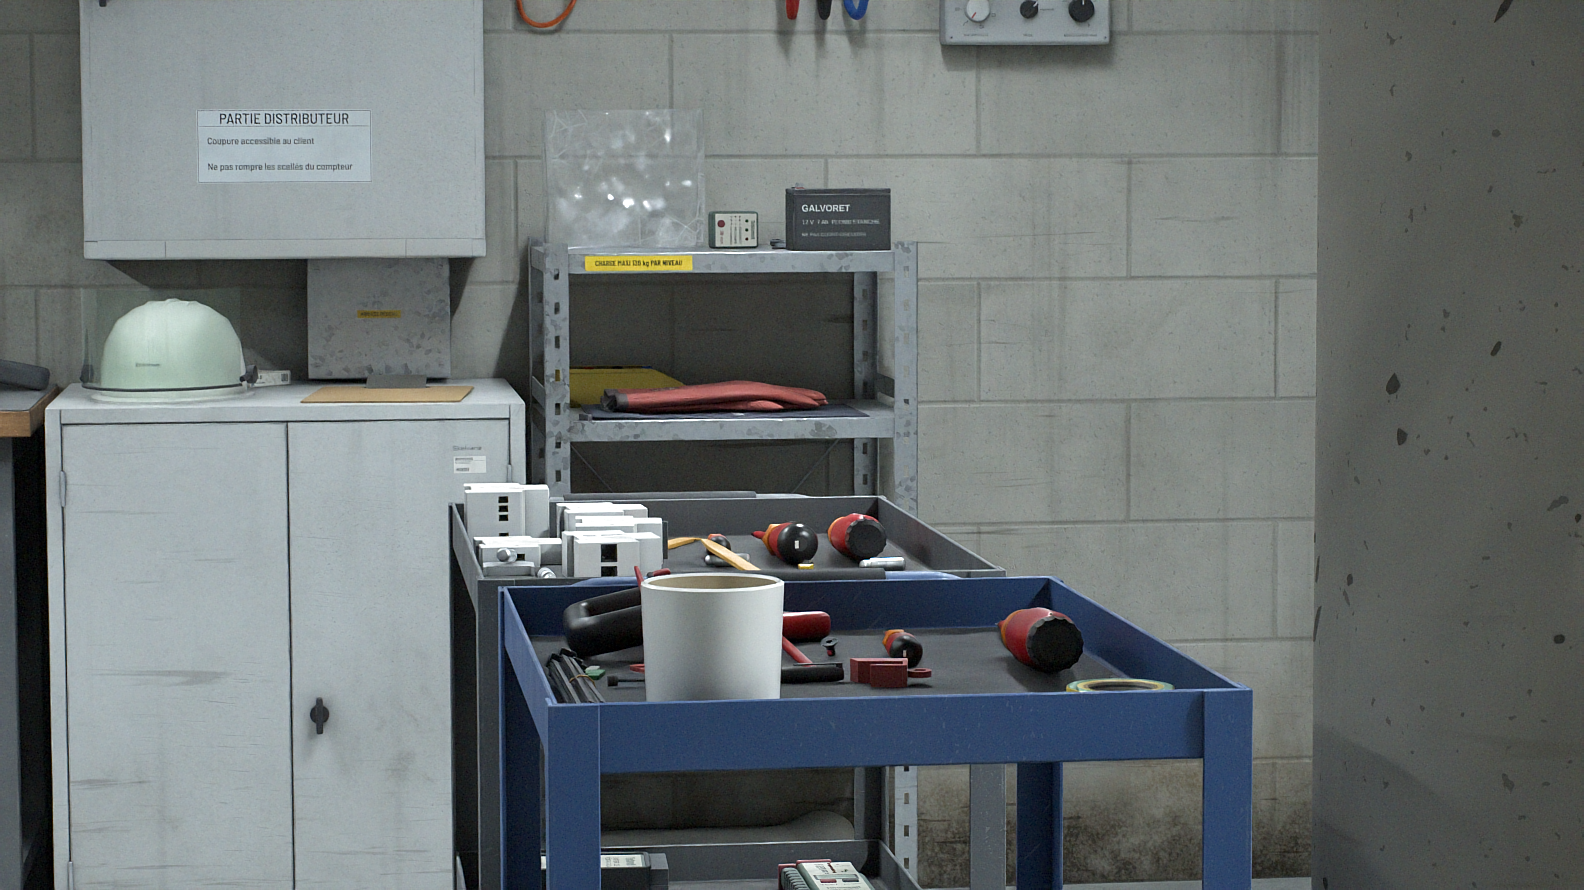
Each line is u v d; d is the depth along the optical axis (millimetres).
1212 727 1997
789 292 5836
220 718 5191
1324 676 2141
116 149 5394
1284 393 5958
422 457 5198
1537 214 1988
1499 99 1994
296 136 5427
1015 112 5860
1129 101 5883
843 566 3060
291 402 5237
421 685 5225
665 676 1983
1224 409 5947
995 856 2757
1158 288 5916
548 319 5364
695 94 5789
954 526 5904
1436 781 2047
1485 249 2005
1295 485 5974
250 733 5198
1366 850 2095
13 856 5208
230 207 5423
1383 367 2062
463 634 3289
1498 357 2005
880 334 5861
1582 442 1990
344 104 5433
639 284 5803
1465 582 2026
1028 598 2525
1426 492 2040
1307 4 5909
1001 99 5855
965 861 5953
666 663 1982
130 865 5192
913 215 5852
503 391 5461
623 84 5773
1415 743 2057
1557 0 1975
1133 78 5881
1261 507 5969
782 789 5903
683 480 5839
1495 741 2023
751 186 5813
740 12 5788
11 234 5666
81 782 5172
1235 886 2007
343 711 5213
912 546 3137
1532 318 1994
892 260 5428
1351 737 2105
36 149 5660
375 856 5237
